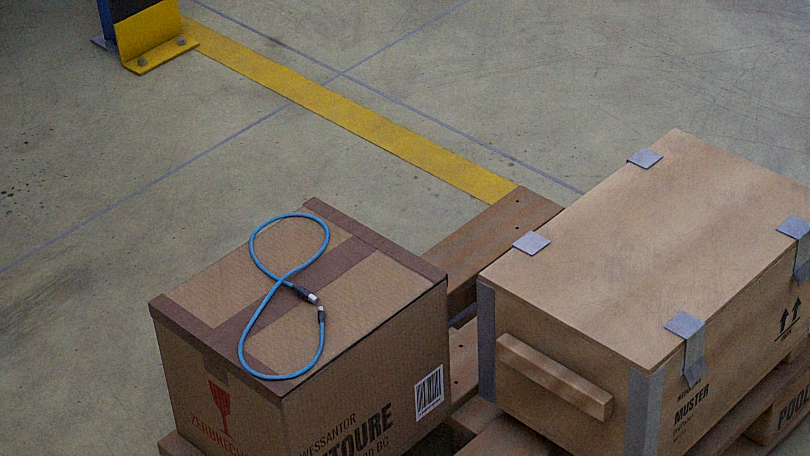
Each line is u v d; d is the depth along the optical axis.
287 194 2.659
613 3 3.162
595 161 2.694
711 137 2.737
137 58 3.060
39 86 3.005
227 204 2.644
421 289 1.828
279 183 2.688
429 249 2.284
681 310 1.757
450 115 2.841
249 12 3.211
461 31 3.099
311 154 2.758
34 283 2.489
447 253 2.273
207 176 2.717
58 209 2.657
